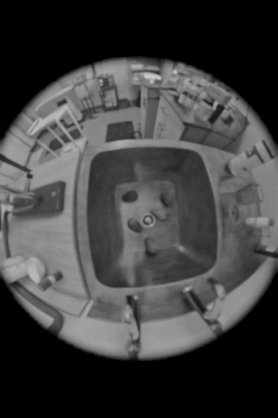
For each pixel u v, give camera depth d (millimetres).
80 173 233
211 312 71
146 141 247
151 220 494
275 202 138
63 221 217
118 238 486
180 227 479
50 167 242
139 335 72
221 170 244
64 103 762
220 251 204
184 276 215
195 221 339
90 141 1278
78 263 211
